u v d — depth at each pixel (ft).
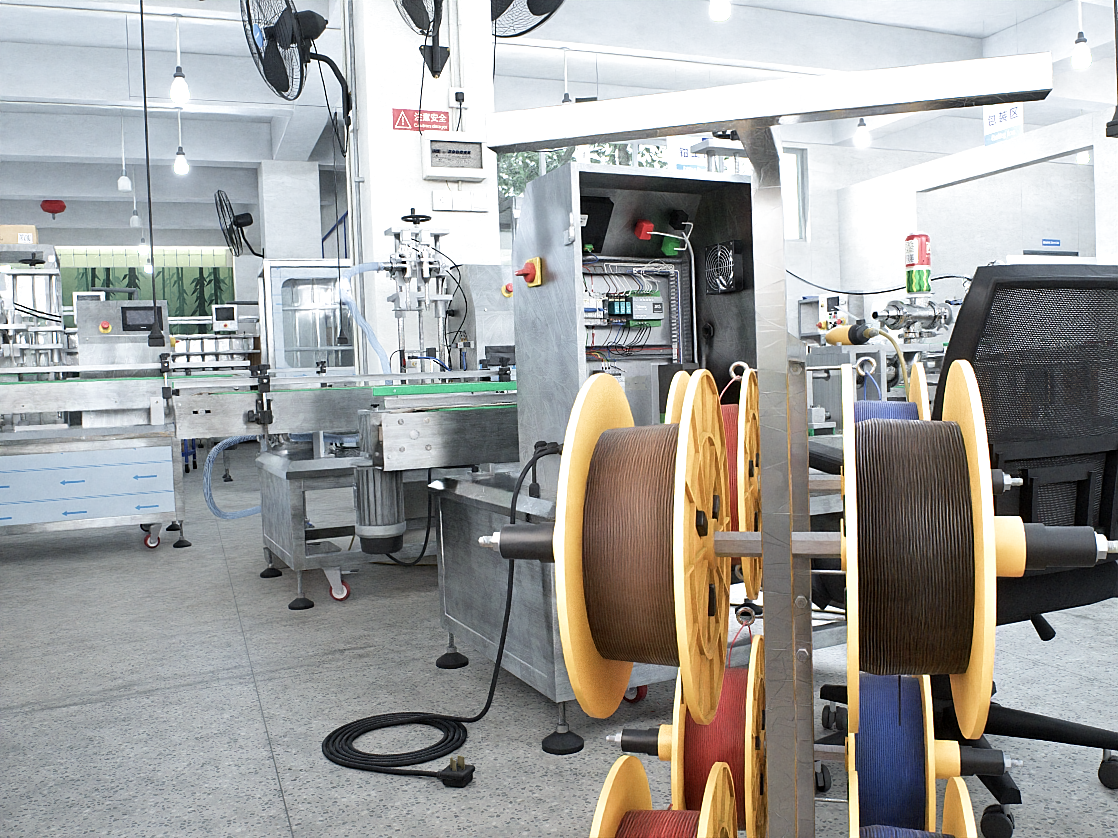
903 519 2.255
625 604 2.454
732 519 3.812
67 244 49.237
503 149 2.310
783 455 2.594
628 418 3.044
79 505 15.068
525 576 6.869
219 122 32.498
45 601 11.850
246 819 5.628
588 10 22.506
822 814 5.424
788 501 2.598
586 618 2.501
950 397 2.630
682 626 2.256
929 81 2.003
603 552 2.451
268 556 13.036
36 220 42.620
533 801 5.760
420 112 13.870
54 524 14.912
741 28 24.036
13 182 36.236
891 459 2.340
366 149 13.940
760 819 4.135
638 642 2.513
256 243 51.296
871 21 25.406
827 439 7.733
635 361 8.067
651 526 2.418
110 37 24.300
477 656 8.879
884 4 24.205
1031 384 4.850
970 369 2.344
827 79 2.061
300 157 32.501
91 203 43.432
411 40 13.945
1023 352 4.755
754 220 2.578
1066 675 7.604
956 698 2.602
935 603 2.236
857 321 7.992
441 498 8.430
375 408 8.857
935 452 2.334
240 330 52.074
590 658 2.531
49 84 24.537
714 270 7.862
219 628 10.242
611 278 7.943
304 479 11.032
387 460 8.197
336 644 9.458
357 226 14.229
